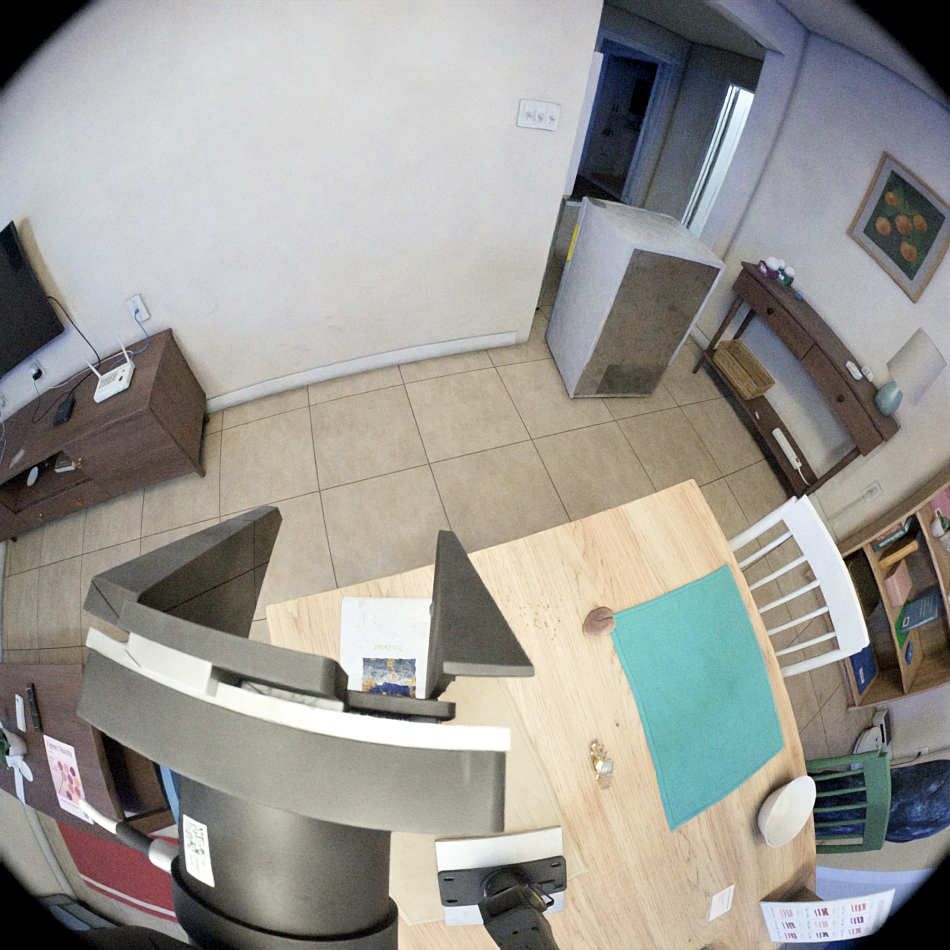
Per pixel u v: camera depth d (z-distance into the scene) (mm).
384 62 644
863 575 1217
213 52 375
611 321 1396
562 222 2984
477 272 1522
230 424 1588
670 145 2603
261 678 58
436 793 53
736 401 1980
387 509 1453
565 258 2579
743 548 1484
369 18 478
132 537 1250
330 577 1299
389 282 1430
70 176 407
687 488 717
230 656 58
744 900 241
